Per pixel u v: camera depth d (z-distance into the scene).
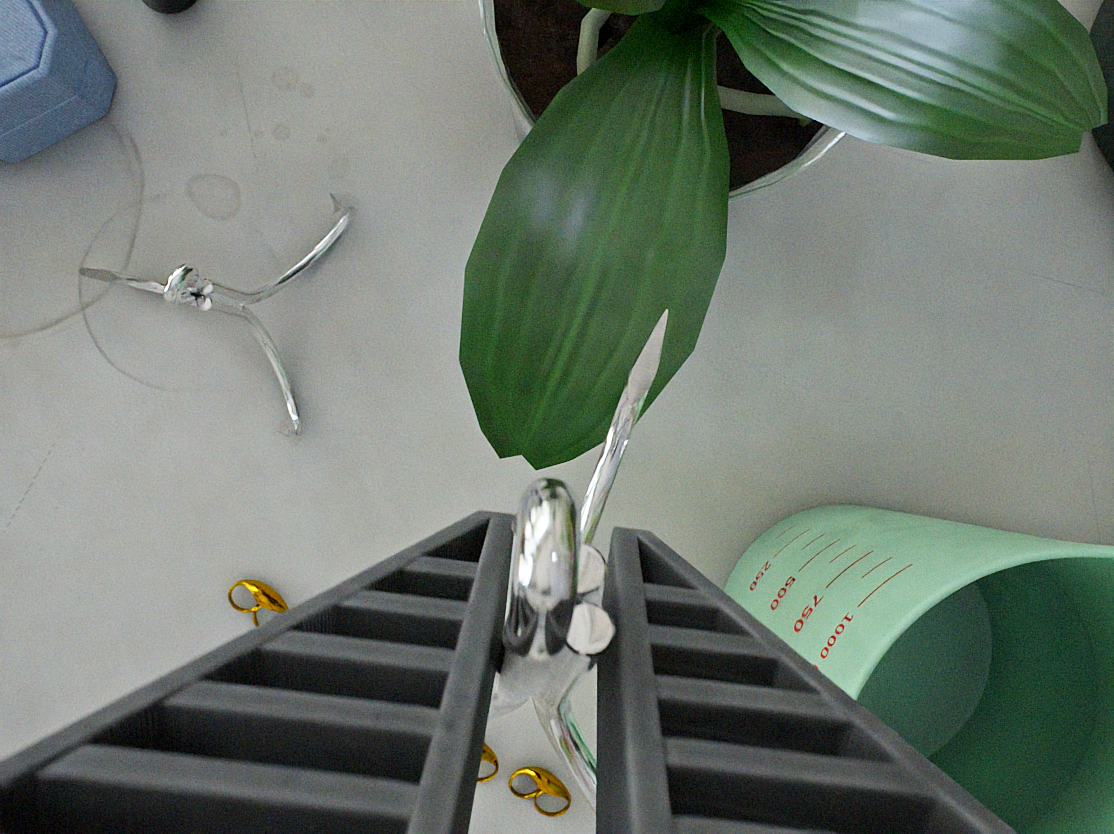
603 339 0.216
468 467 0.350
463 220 0.345
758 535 0.359
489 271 0.212
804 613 0.265
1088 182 0.360
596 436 0.218
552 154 0.215
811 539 0.311
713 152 0.223
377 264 0.344
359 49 0.339
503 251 0.212
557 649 0.065
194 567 0.345
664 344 0.214
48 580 0.342
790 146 0.253
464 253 0.346
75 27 0.314
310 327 0.344
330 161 0.341
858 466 0.360
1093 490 0.367
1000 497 0.365
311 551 0.348
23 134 0.316
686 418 0.355
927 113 0.182
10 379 0.337
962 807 0.061
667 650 0.078
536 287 0.214
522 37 0.248
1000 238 0.359
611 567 0.095
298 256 0.342
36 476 0.340
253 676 0.070
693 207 0.219
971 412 0.362
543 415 0.220
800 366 0.357
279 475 0.346
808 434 0.358
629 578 0.088
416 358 0.347
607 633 0.077
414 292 0.345
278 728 0.063
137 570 0.344
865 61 0.194
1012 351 0.362
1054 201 0.360
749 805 0.063
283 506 0.346
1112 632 0.274
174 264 0.339
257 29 0.337
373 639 0.078
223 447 0.344
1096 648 0.285
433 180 0.344
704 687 0.072
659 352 0.130
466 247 0.346
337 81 0.339
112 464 0.341
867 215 0.355
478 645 0.073
